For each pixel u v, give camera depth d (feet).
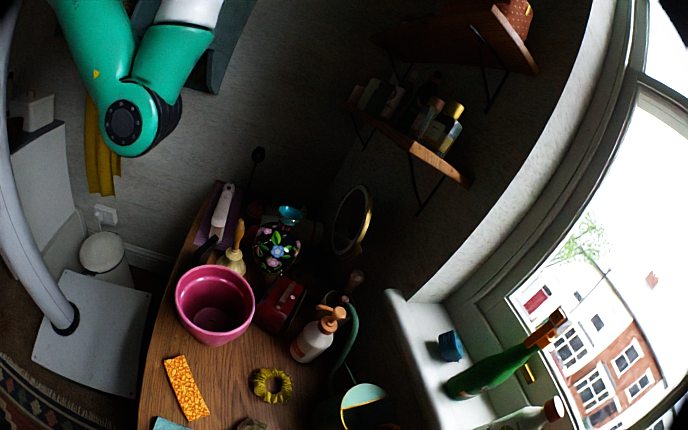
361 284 1.877
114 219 2.510
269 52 1.908
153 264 3.272
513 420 0.502
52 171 1.280
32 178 0.897
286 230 1.626
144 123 0.568
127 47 0.404
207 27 0.515
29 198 0.895
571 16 0.356
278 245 1.584
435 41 1.153
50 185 1.294
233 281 1.273
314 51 1.998
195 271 1.115
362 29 1.893
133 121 0.539
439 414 0.743
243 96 2.161
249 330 1.377
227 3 0.973
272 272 1.704
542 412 0.418
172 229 3.018
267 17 1.635
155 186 2.523
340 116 2.552
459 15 0.689
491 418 0.756
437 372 0.966
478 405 0.828
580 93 0.579
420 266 1.344
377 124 1.231
